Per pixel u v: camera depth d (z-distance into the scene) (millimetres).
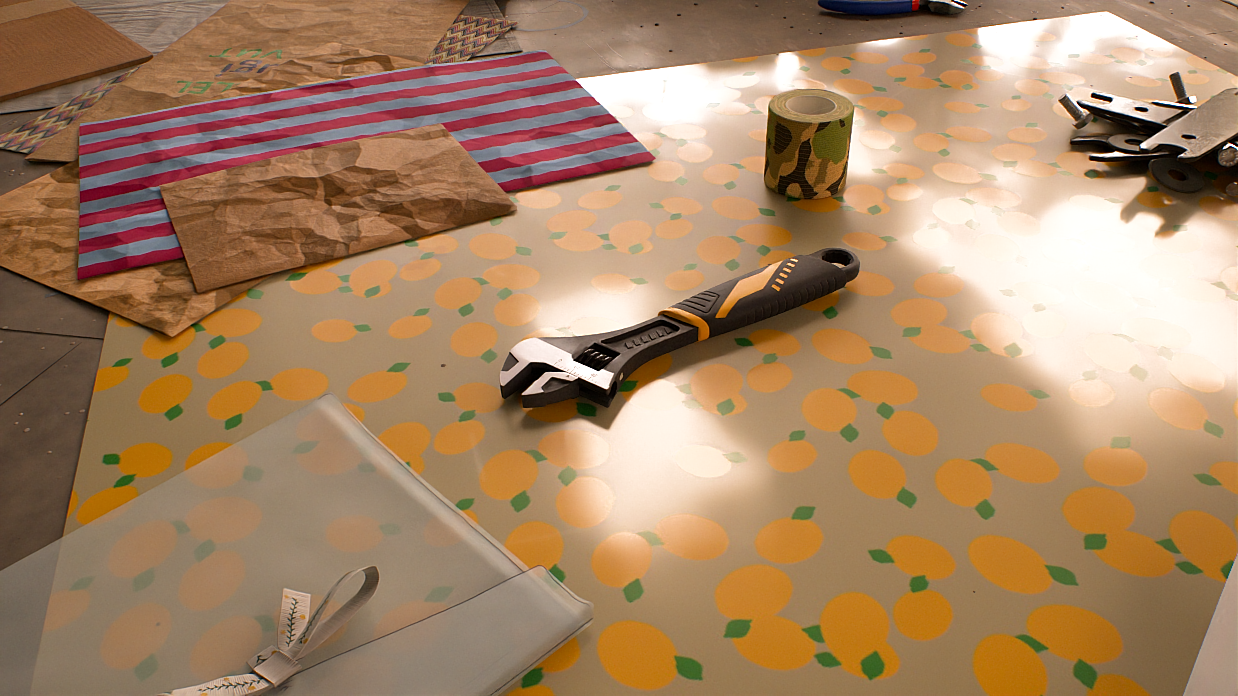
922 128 718
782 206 635
